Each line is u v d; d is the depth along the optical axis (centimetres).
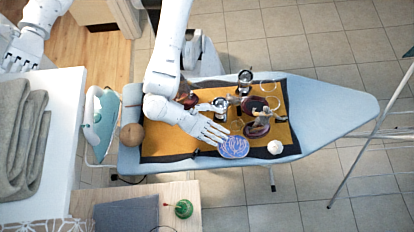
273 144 89.5
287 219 164.5
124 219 82.9
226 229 164.2
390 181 169.8
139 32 223.9
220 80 105.6
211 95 103.1
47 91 56.1
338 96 99.9
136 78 212.5
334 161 177.1
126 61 219.7
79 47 228.4
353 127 94.8
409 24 218.2
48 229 46.7
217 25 229.5
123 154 95.6
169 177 179.0
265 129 93.7
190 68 140.6
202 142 95.5
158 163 93.5
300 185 172.2
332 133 94.3
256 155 92.5
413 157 175.1
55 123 55.2
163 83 75.5
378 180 170.5
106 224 82.5
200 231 82.3
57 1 75.7
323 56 210.6
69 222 48.1
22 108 48.4
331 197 168.2
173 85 76.3
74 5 204.7
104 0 202.6
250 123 94.7
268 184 173.5
